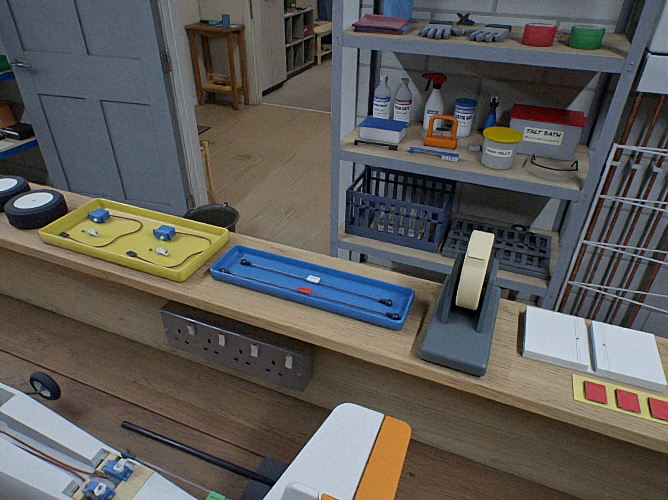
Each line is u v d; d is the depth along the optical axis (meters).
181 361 0.919
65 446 0.509
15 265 0.991
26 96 2.626
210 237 0.728
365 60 2.012
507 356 0.534
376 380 0.743
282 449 0.765
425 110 1.919
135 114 2.527
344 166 2.298
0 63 2.644
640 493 0.653
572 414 0.475
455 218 2.077
